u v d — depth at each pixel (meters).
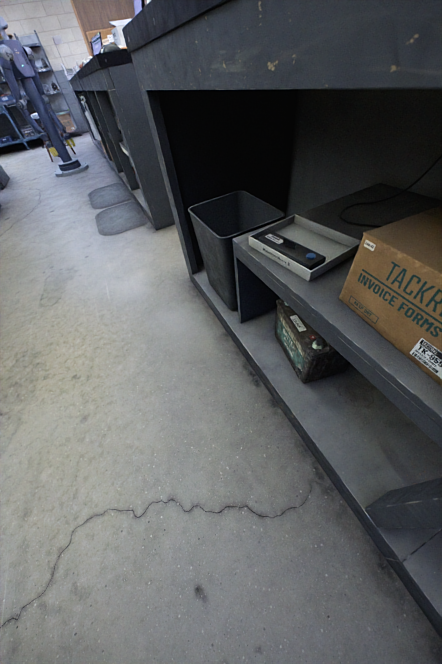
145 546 0.673
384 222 0.703
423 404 0.364
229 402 0.920
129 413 0.946
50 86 5.923
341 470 0.652
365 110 0.831
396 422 0.711
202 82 0.462
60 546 0.699
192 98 0.897
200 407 0.922
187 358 1.084
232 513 0.696
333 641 0.525
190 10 0.397
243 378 0.979
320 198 1.162
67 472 0.831
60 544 0.702
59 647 0.573
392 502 0.484
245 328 1.033
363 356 0.440
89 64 1.553
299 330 0.750
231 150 1.076
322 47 0.241
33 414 1.001
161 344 1.160
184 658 0.537
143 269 1.625
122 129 1.481
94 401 1.002
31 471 0.850
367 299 0.449
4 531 0.742
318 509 0.676
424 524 0.404
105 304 1.427
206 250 1.015
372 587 0.568
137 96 1.414
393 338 0.424
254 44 0.315
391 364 0.409
